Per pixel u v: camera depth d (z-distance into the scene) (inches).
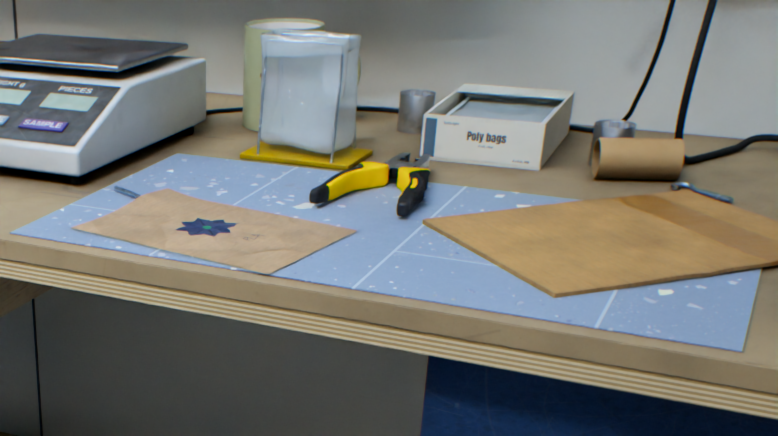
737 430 33.20
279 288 36.66
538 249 38.70
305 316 36.65
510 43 56.36
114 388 77.45
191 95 54.10
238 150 52.62
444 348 34.75
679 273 36.21
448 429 37.70
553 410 35.68
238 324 70.58
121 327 75.08
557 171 48.32
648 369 31.97
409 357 65.84
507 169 48.76
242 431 73.70
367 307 35.41
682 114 47.04
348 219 42.62
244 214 43.26
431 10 57.55
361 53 60.14
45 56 51.88
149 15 65.17
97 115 47.86
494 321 33.62
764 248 38.33
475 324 33.92
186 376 74.11
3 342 80.76
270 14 61.69
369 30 59.46
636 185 46.18
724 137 53.11
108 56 51.56
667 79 53.62
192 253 39.27
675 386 31.84
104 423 79.14
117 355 76.18
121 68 49.58
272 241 40.30
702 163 49.04
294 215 43.20
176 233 41.33
